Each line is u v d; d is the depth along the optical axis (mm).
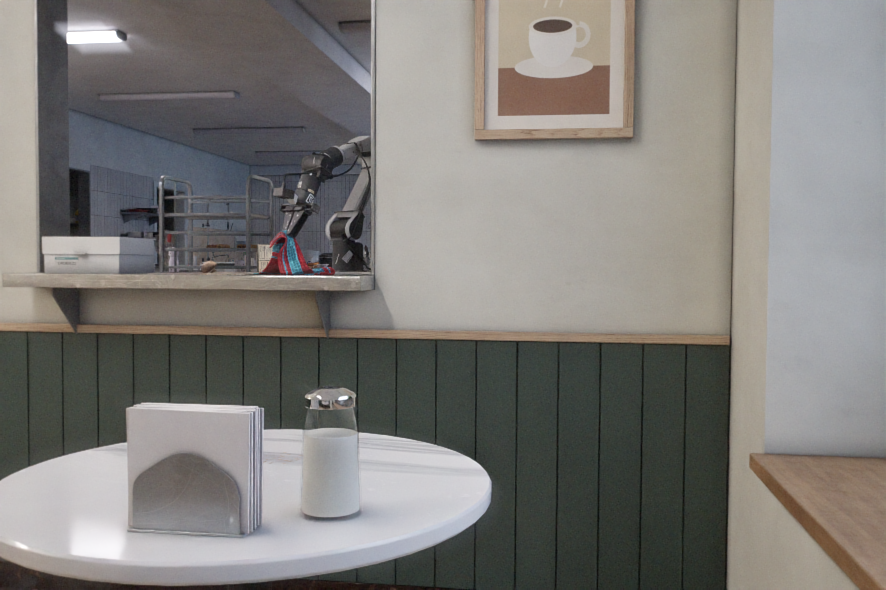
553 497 2292
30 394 2502
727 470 2236
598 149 2253
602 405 2264
